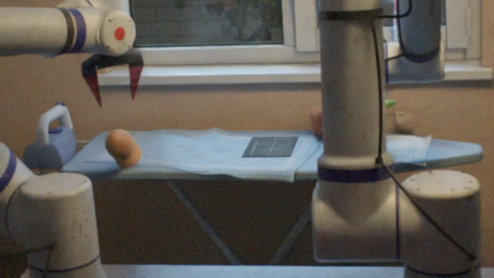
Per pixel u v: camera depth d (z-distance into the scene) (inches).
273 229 134.29
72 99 134.41
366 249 89.63
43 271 95.42
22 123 136.60
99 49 96.85
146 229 137.53
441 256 88.77
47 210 93.58
